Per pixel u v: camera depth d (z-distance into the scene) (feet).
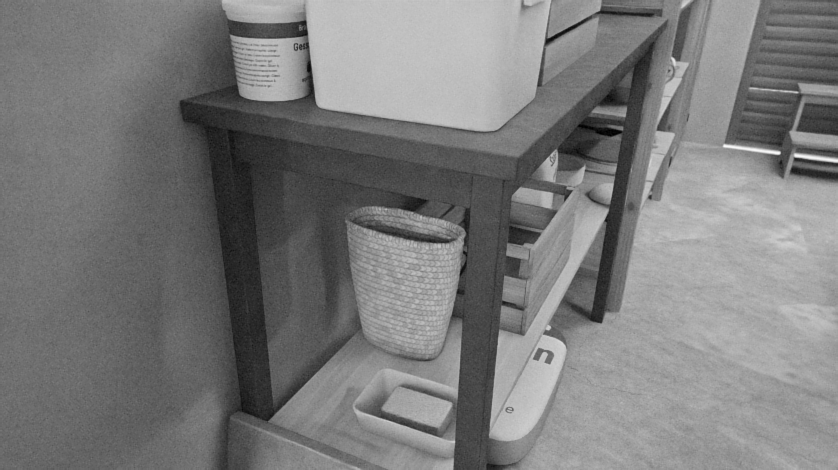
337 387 3.953
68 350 2.601
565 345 6.160
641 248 8.861
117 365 2.850
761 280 8.113
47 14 2.233
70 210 2.471
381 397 3.853
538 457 5.315
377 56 2.506
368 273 4.017
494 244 2.478
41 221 2.373
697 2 9.090
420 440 3.426
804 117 12.533
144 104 2.678
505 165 2.254
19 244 2.316
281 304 3.932
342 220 4.397
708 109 13.000
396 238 3.780
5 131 2.186
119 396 2.901
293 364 4.216
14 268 2.319
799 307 7.549
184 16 2.773
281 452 3.460
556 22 3.210
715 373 6.384
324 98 2.694
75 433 2.726
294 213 3.848
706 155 12.611
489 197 2.407
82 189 2.498
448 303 3.965
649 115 6.352
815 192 10.902
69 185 2.444
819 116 12.406
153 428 3.146
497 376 4.082
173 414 3.255
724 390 6.152
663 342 6.842
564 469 5.205
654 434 5.592
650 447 5.451
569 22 3.480
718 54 12.541
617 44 4.447
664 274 8.201
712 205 10.308
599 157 8.317
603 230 9.370
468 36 2.320
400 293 3.960
